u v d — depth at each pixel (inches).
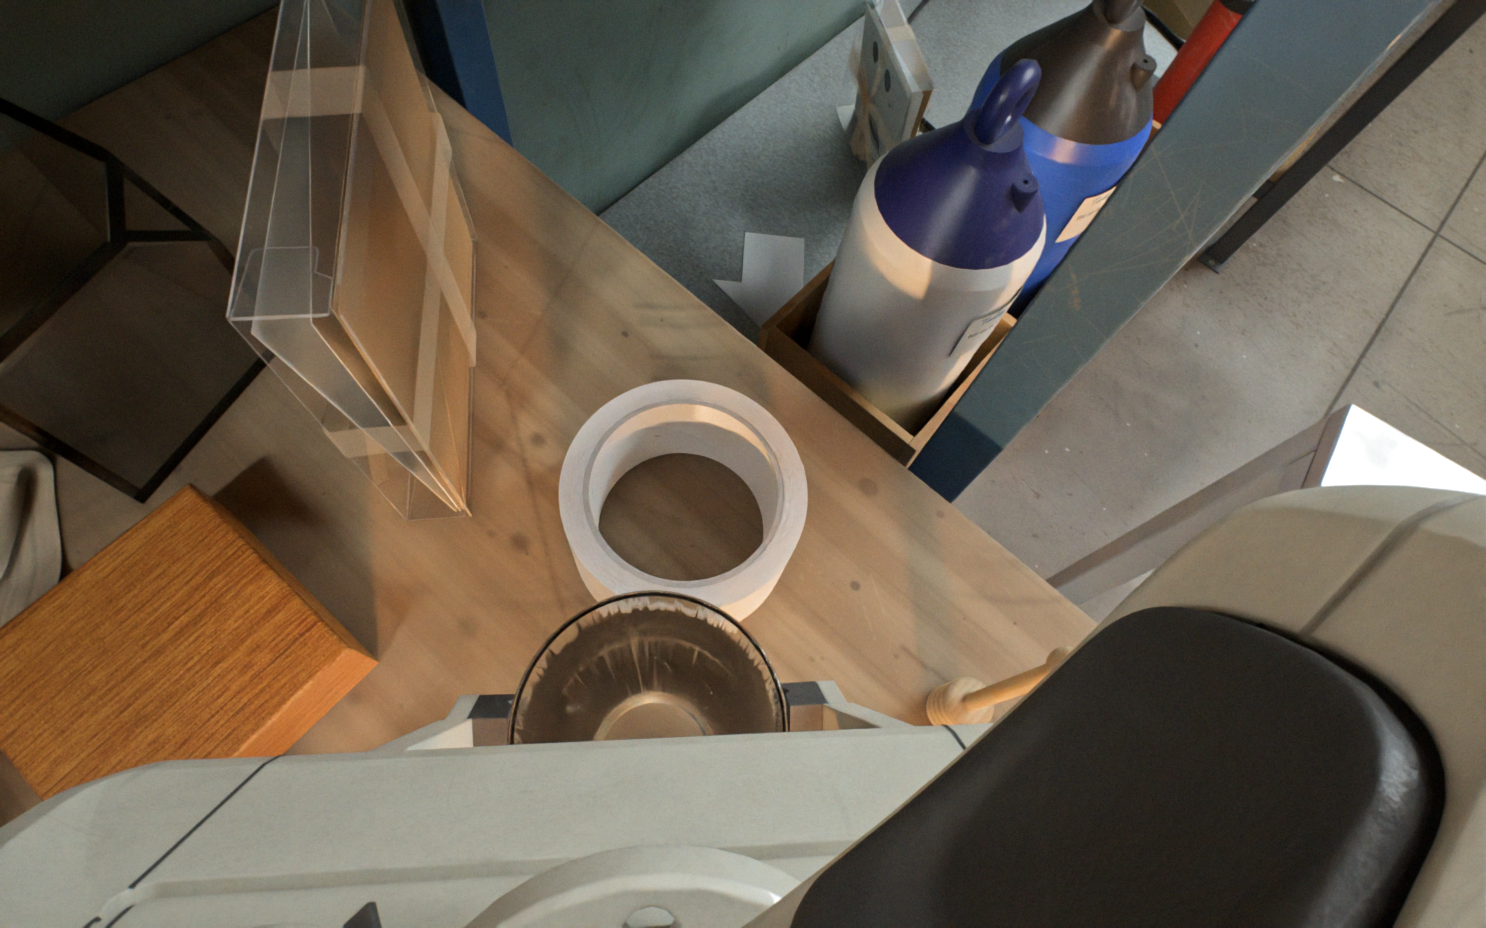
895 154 18.21
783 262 33.56
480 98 22.55
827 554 13.85
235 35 17.53
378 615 12.70
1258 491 21.10
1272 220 67.46
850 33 39.95
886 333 19.91
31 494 12.92
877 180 18.19
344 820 4.71
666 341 15.33
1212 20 32.62
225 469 13.45
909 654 13.26
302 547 13.03
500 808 4.85
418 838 4.54
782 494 12.16
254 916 4.02
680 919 3.38
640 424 12.83
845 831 4.63
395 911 4.06
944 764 5.42
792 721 7.28
